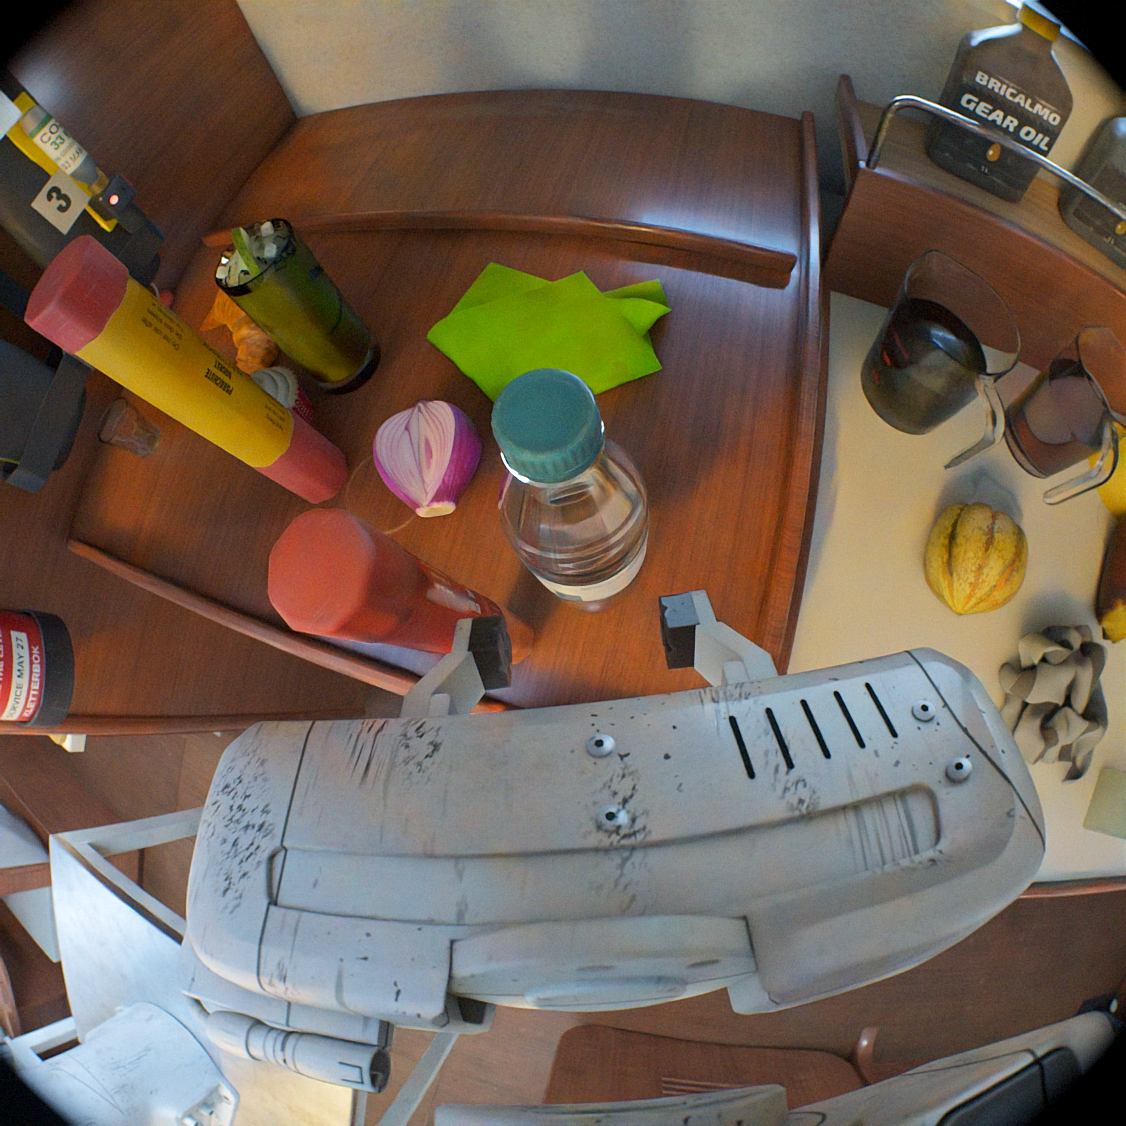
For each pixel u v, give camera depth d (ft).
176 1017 1.073
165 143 1.287
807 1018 3.219
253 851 0.327
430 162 1.560
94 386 1.463
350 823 0.345
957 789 0.278
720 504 1.165
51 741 4.856
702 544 1.153
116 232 1.148
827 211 1.636
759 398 1.204
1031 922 2.959
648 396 1.243
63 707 1.238
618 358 1.198
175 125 1.279
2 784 3.463
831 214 1.631
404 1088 1.730
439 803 0.354
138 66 0.948
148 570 1.363
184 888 4.219
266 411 0.958
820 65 1.172
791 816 0.303
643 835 0.315
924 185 0.996
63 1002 2.593
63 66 0.662
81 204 0.961
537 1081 3.396
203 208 1.638
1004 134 0.831
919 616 1.312
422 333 1.375
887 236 1.218
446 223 1.425
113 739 4.698
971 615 1.283
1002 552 1.034
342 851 0.330
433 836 0.333
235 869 0.313
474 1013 0.306
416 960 0.259
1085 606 1.204
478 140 1.556
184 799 4.426
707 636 0.490
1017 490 1.327
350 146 1.673
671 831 0.313
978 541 1.073
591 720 0.396
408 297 1.414
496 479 1.251
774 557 1.072
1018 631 1.243
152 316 0.624
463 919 0.289
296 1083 0.990
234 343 1.364
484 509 1.239
